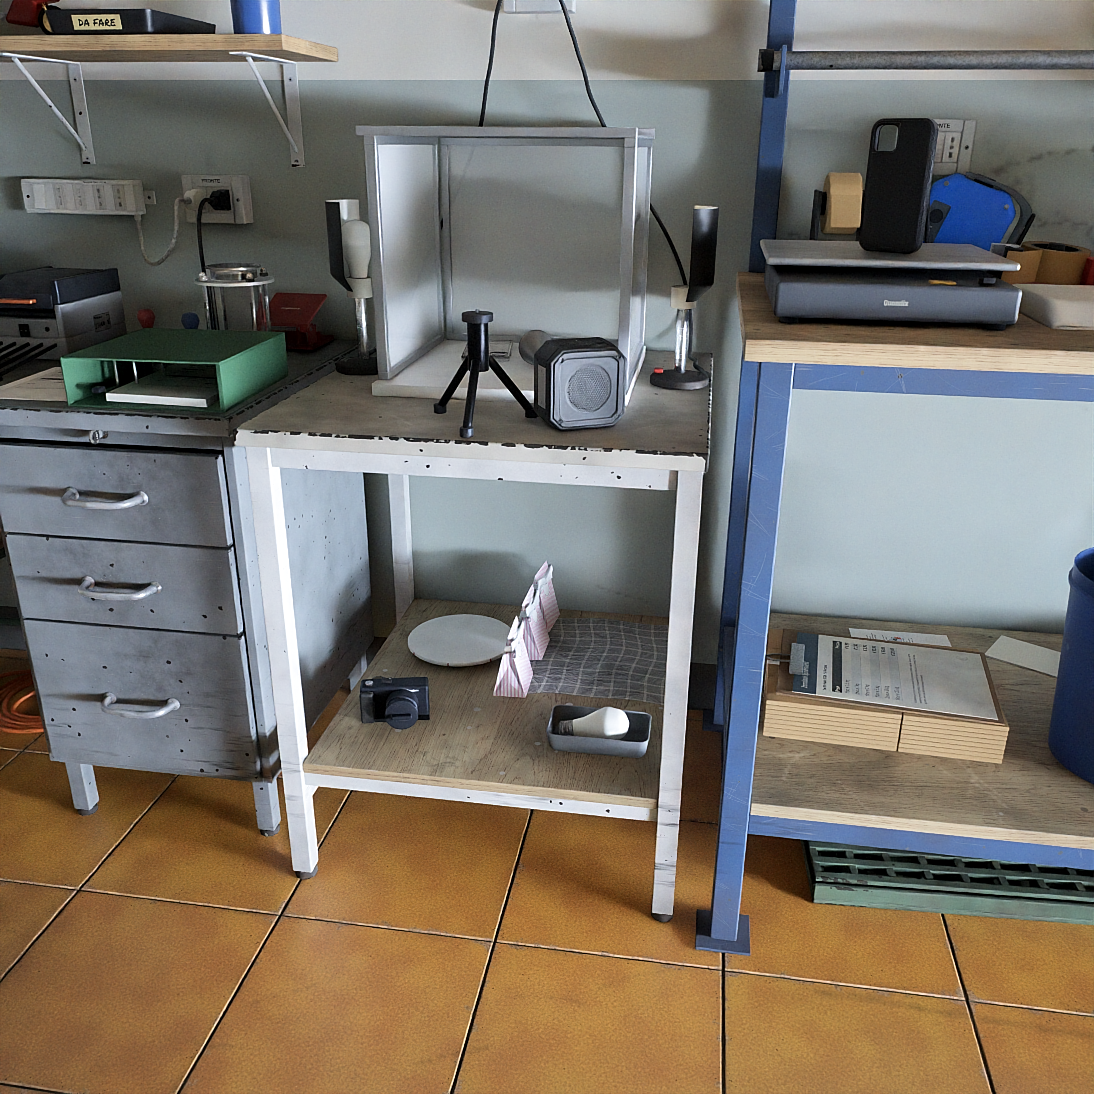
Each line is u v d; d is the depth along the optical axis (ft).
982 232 5.070
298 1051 4.248
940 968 4.709
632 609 6.646
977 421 5.843
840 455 6.044
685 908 5.064
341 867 5.327
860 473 6.066
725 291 5.791
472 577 6.743
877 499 6.110
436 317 5.766
